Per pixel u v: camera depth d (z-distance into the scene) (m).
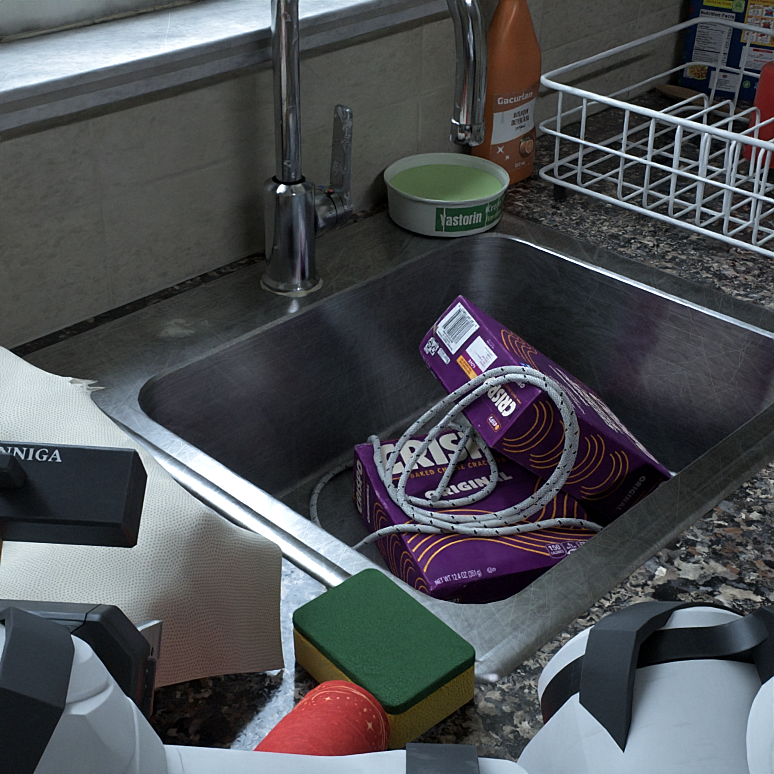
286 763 0.344
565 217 1.283
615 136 1.415
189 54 1.016
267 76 1.127
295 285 1.118
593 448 1.027
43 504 0.437
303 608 0.718
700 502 0.865
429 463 1.088
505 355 1.016
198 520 0.690
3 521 0.436
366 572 0.742
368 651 0.689
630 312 1.169
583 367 1.229
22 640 0.308
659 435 1.190
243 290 1.125
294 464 1.156
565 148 1.449
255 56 1.068
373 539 1.014
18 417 0.765
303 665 0.723
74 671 0.310
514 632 0.752
